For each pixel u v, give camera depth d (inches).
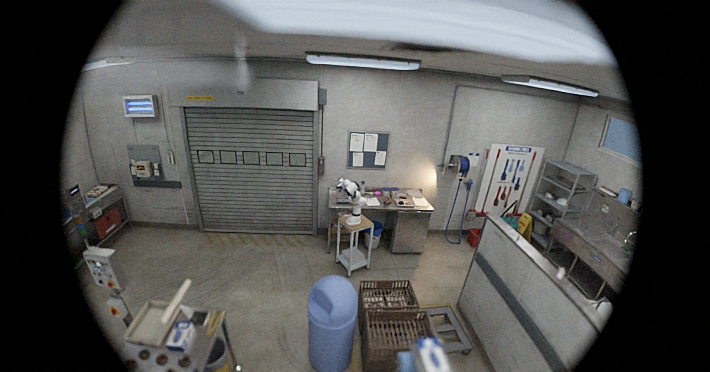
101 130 146.77
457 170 163.43
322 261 158.80
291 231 182.61
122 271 73.47
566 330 62.99
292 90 136.51
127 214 165.49
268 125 153.19
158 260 145.15
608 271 112.81
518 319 83.14
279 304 125.61
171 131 151.84
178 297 67.68
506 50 36.81
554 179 167.01
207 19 43.10
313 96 138.50
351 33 55.42
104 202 144.21
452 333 114.73
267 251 164.08
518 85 155.64
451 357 103.05
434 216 189.21
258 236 178.67
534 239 194.62
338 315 82.06
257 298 127.83
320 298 87.33
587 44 22.24
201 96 133.72
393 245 166.68
